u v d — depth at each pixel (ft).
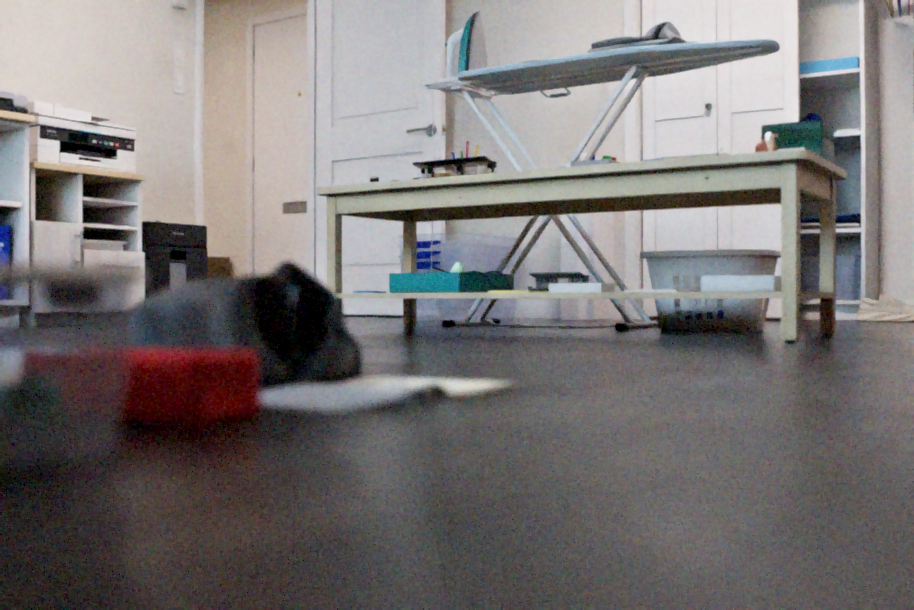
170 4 14.955
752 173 7.620
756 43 9.654
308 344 4.034
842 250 15.528
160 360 2.712
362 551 1.359
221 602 1.127
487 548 1.376
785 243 7.467
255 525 1.511
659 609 1.101
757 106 14.025
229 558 1.319
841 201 15.528
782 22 13.833
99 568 1.261
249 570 1.261
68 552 1.339
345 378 3.881
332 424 2.729
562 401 3.315
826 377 4.237
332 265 9.942
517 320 14.509
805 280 15.852
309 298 4.267
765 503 1.664
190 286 3.801
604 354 5.981
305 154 21.750
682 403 3.239
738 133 14.206
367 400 3.143
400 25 16.688
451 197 9.167
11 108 11.034
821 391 3.615
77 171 11.859
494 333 9.407
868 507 1.623
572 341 7.715
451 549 1.371
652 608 1.104
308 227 18.130
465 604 1.123
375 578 1.228
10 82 12.694
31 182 11.399
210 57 23.391
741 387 3.801
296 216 21.910
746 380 4.119
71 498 1.703
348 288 17.398
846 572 1.240
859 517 1.550
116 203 12.466
